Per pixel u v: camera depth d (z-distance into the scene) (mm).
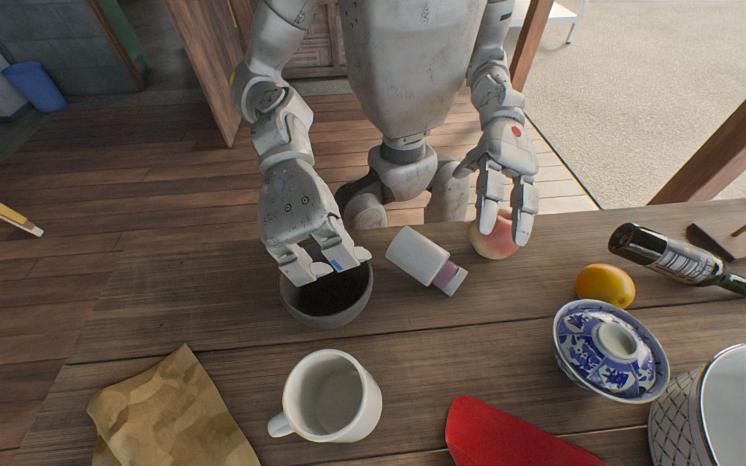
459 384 381
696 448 273
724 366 355
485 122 442
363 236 536
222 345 417
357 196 645
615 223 546
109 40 2230
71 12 2091
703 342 409
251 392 379
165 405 352
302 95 2438
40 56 2269
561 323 370
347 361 338
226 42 2035
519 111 423
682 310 439
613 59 2779
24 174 1856
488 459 332
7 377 1108
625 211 564
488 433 347
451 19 416
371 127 2126
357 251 330
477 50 564
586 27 3322
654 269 450
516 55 2001
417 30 407
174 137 2087
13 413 1033
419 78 468
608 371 323
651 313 437
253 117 399
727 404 361
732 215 553
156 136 2098
